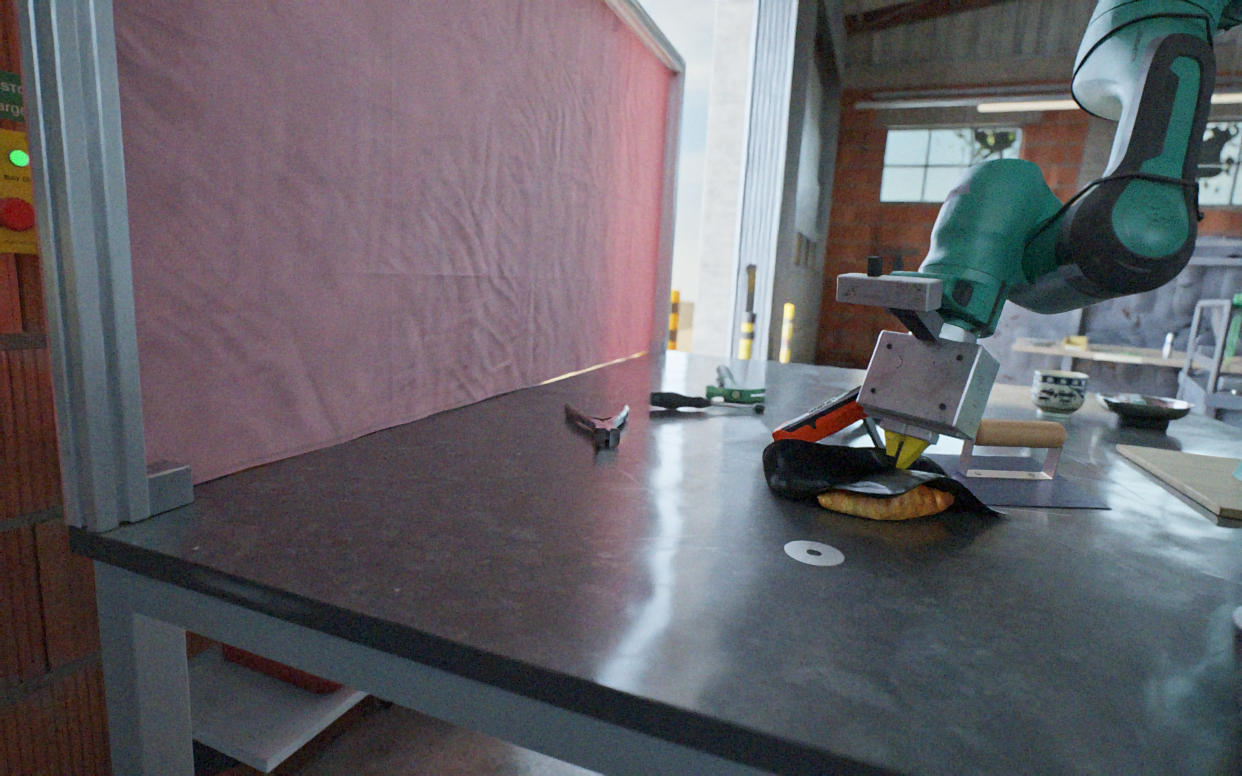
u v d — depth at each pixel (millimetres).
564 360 1392
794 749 319
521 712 390
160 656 547
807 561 525
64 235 467
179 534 511
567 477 710
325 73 708
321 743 1461
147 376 567
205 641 1164
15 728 908
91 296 480
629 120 1587
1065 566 542
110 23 471
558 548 526
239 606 470
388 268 844
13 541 881
